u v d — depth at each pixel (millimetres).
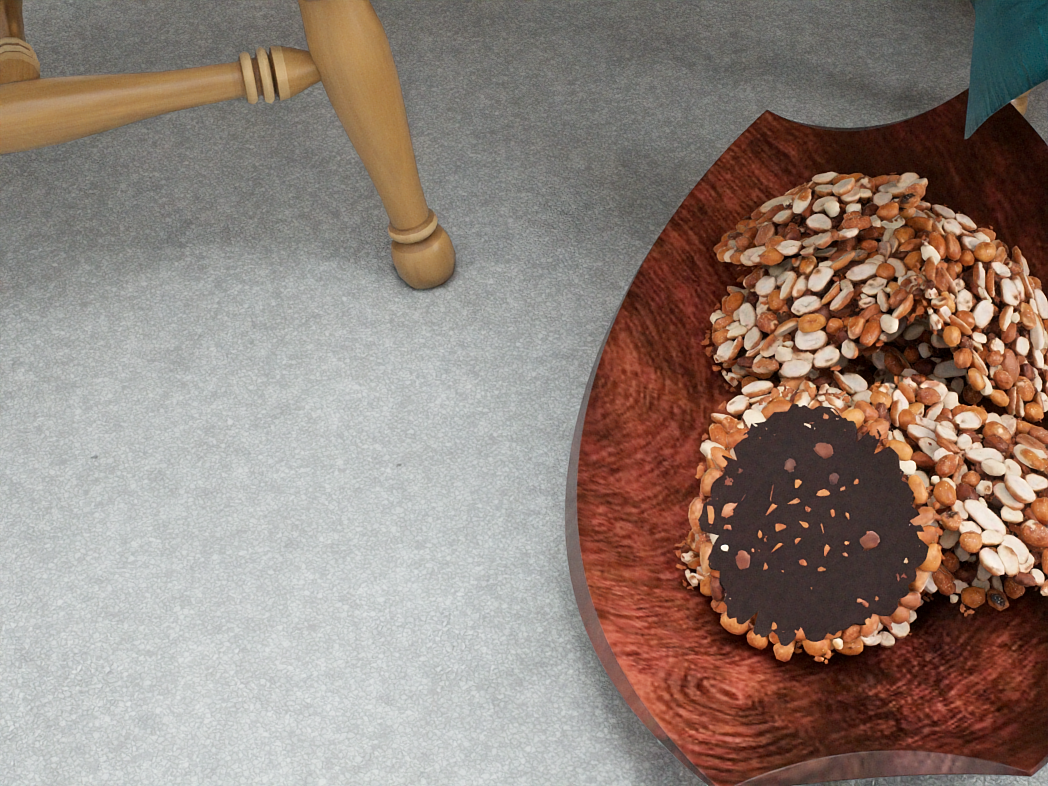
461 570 946
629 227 1134
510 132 1207
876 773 774
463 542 959
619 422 959
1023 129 1066
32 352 1074
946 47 1257
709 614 870
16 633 927
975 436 876
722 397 994
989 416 893
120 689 901
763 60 1254
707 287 1033
